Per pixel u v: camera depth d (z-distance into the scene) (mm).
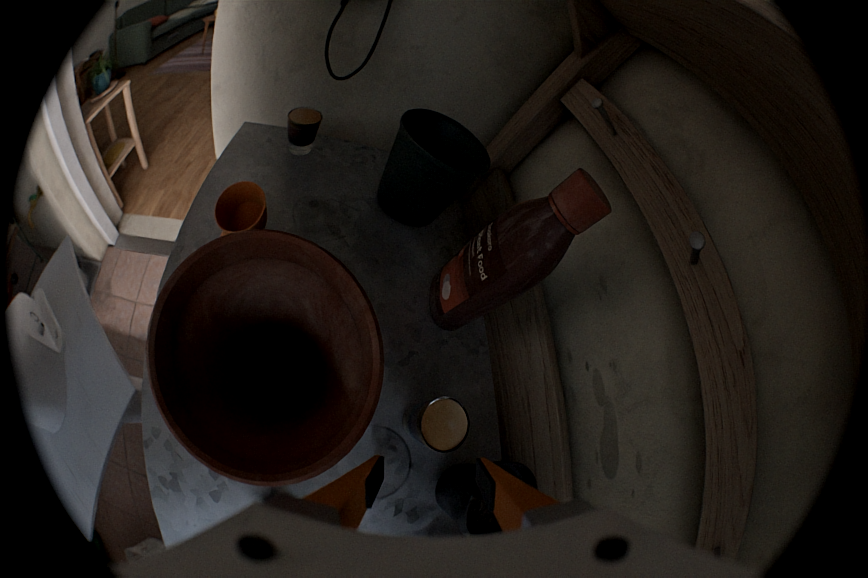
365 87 327
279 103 310
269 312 180
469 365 307
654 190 165
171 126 825
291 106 324
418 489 209
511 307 326
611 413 205
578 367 256
